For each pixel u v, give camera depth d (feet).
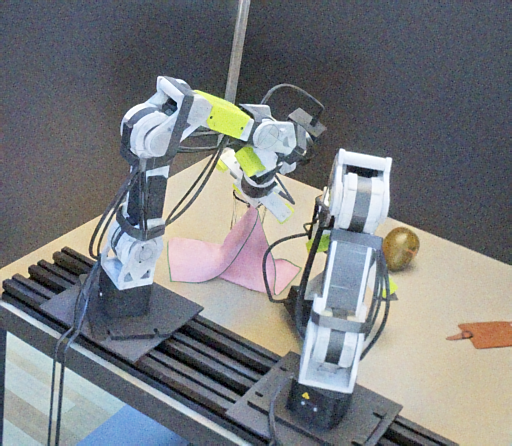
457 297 5.656
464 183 6.146
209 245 5.819
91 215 6.077
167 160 4.533
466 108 5.999
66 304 4.919
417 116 6.235
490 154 5.977
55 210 5.708
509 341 5.211
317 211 5.076
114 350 4.593
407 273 5.875
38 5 4.937
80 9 5.255
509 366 5.016
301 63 6.694
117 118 5.955
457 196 6.203
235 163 5.270
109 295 4.757
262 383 4.464
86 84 5.546
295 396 4.206
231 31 6.868
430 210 6.358
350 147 6.626
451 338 5.221
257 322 5.205
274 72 6.858
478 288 5.780
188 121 4.469
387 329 5.260
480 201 6.107
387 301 4.147
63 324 4.901
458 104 6.027
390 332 5.234
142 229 4.593
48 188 5.569
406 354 5.045
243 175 5.068
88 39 5.414
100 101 5.729
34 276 5.248
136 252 4.664
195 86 6.682
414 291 5.677
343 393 4.119
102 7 5.425
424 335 5.235
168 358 4.607
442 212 6.305
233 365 4.607
